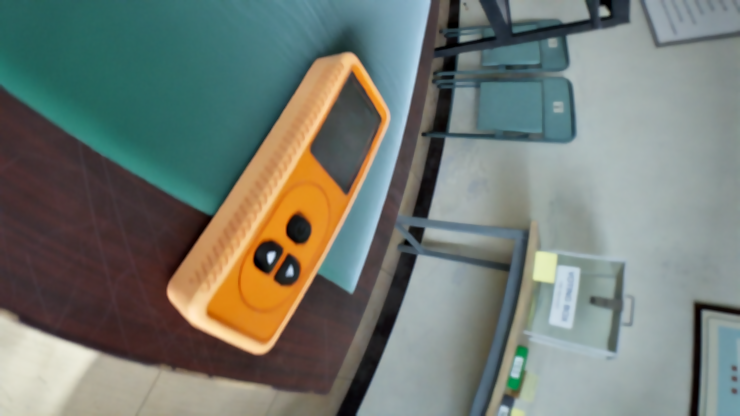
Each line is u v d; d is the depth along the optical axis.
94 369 0.764
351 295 0.177
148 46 0.116
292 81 0.154
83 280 0.099
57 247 0.096
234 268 0.105
